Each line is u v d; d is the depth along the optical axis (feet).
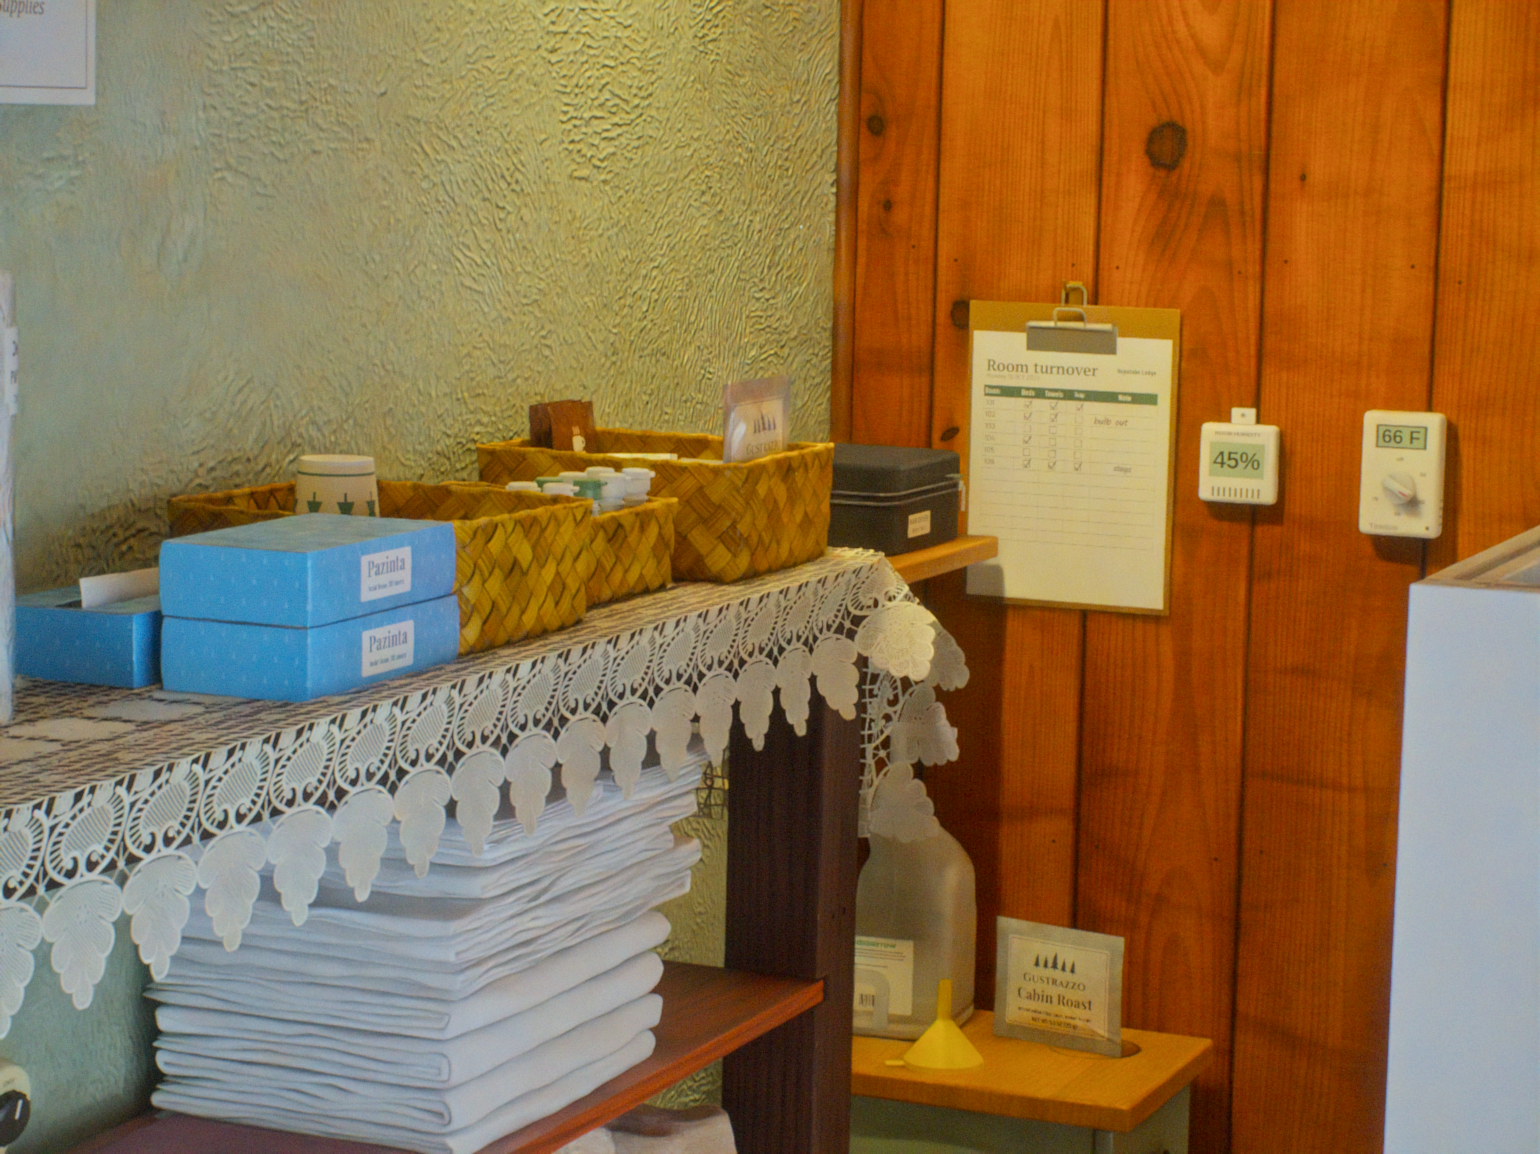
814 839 10.250
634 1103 9.232
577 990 9.029
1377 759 12.220
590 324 10.975
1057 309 12.406
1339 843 12.304
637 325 11.281
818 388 12.683
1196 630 12.419
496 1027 8.650
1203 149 12.224
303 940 8.630
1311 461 12.196
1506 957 6.765
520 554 8.571
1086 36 12.337
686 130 11.510
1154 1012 12.629
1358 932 12.312
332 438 9.594
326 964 8.527
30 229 8.269
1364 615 12.183
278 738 7.411
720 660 9.528
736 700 10.297
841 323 12.745
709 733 9.386
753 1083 10.409
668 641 9.044
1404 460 11.984
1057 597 12.573
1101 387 12.424
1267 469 12.188
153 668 7.926
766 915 10.335
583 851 9.024
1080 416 12.465
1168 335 12.315
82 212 8.457
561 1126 8.846
